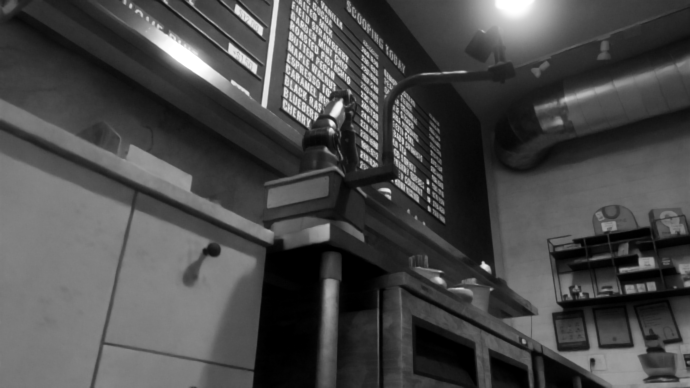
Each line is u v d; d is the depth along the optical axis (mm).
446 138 4132
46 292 732
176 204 953
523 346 1804
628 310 3928
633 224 4025
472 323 1501
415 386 1128
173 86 1594
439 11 3814
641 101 3933
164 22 1882
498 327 1626
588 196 4422
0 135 729
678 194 4033
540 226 4561
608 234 4024
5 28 1379
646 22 3842
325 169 1233
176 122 1802
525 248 4563
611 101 4015
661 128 4293
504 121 4598
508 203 4817
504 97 4714
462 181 4216
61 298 747
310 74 2629
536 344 2148
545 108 4260
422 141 3694
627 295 3795
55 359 722
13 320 689
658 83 3839
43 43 1459
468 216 4144
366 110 3059
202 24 2049
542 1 3703
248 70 2220
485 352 1519
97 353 773
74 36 1408
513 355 1722
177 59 1474
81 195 809
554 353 2355
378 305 1191
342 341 1209
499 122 4716
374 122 3112
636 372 3751
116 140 1008
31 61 1418
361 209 1317
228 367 974
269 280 1388
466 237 3996
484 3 3734
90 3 1359
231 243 1054
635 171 4281
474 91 4648
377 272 1371
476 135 4843
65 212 781
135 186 891
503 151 4730
